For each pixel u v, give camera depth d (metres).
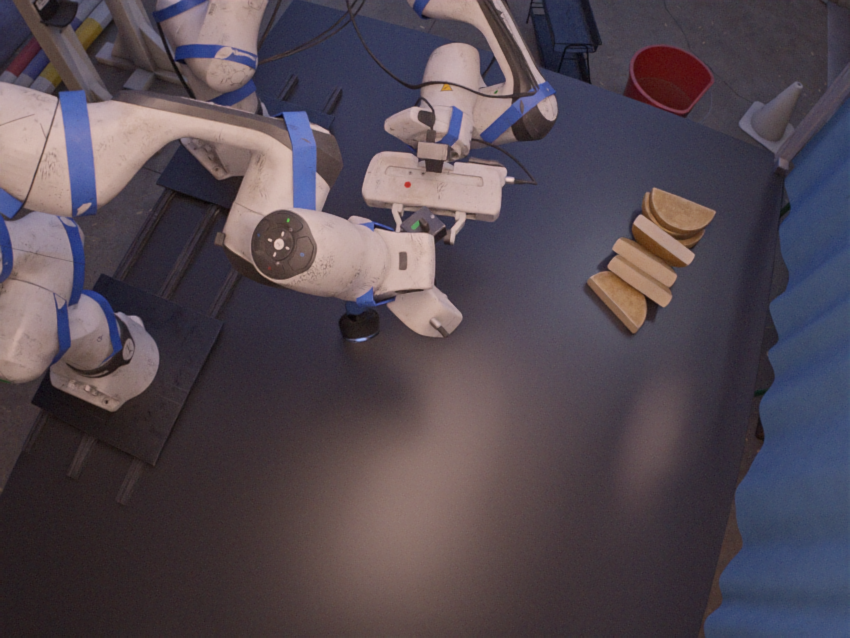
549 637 0.988
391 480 1.079
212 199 1.243
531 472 1.091
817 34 2.599
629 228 1.278
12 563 0.991
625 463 1.100
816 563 0.776
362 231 0.680
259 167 0.650
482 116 0.937
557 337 1.185
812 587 0.758
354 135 1.341
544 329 1.190
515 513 1.064
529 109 0.888
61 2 1.676
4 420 1.829
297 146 0.632
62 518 1.028
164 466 1.072
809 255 1.175
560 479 1.087
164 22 0.958
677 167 1.341
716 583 1.720
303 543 1.035
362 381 1.142
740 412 1.140
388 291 0.701
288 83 1.371
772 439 1.088
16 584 0.978
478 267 1.233
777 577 0.853
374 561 1.028
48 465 1.061
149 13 2.487
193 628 0.973
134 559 1.010
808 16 2.644
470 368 1.158
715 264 1.254
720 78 2.440
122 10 1.996
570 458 1.102
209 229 1.248
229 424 1.105
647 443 1.114
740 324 1.207
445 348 1.170
